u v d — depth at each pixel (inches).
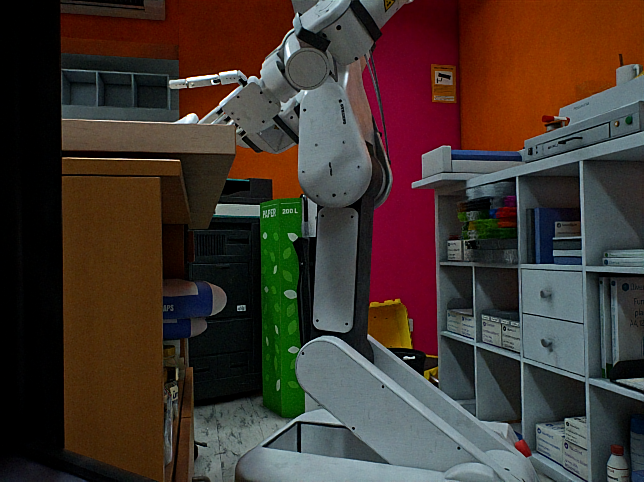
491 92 133.28
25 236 15.43
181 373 47.89
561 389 81.51
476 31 140.06
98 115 217.32
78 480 12.61
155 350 21.08
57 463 13.33
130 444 20.79
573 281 69.23
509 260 81.94
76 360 20.44
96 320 20.63
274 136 58.30
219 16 146.29
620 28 92.59
